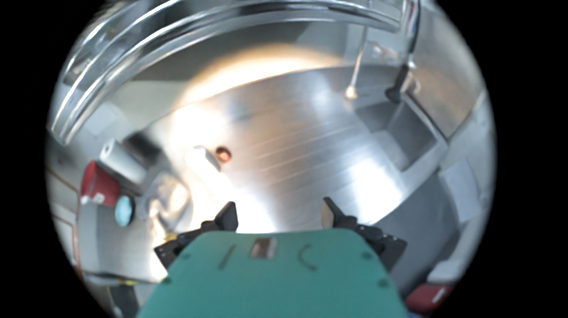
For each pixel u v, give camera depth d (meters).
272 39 0.408
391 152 0.808
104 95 0.125
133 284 0.421
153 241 0.392
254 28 0.359
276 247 0.062
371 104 0.633
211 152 0.568
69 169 0.291
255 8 0.294
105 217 0.434
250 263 0.051
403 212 1.080
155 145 0.582
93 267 0.221
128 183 0.533
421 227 0.936
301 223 0.404
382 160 0.475
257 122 0.623
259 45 0.416
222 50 0.392
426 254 0.752
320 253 0.054
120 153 0.398
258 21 0.149
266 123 0.615
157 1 0.102
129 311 0.239
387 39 0.446
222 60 0.422
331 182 0.460
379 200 0.404
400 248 0.056
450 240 0.648
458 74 0.231
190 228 0.420
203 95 0.508
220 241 0.069
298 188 0.460
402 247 0.056
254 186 0.481
